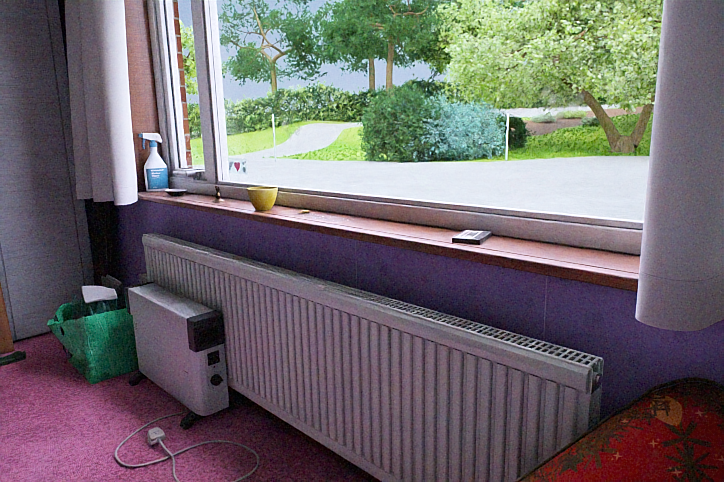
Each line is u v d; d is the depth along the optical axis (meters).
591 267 0.921
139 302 1.979
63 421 1.822
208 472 1.526
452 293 1.167
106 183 2.240
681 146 0.660
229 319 1.721
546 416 0.934
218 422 1.790
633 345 0.903
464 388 1.067
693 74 0.640
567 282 0.970
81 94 2.267
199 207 1.883
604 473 0.760
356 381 1.301
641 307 0.728
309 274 1.534
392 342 1.188
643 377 0.900
